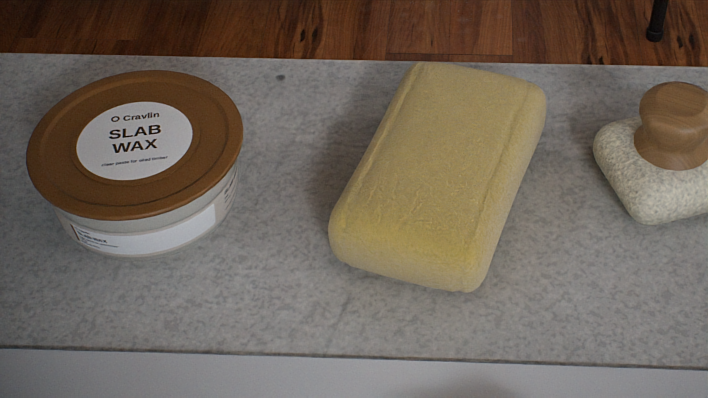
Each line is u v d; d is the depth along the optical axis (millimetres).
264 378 413
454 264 423
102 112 472
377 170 448
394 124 469
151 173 446
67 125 467
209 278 450
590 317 433
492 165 451
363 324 433
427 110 471
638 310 435
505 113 470
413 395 407
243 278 450
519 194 480
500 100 475
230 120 466
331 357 422
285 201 480
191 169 448
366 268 442
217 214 461
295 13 1782
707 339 425
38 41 1741
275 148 503
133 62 548
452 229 425
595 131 508
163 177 445
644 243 460
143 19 1776
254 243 463
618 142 470
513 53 1702
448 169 446
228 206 469
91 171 447
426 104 474
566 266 452
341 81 535
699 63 1678
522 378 411
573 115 515
